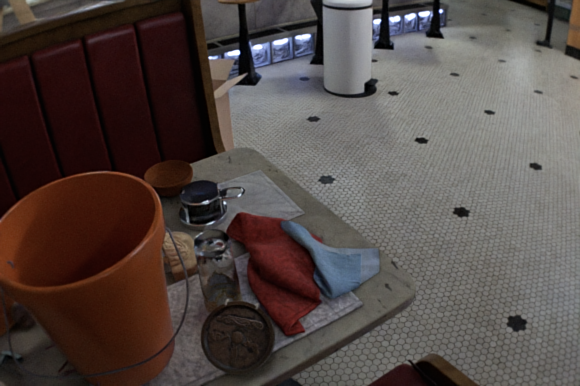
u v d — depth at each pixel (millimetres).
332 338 778
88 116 1428
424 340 1641
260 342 733
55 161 1422
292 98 3397
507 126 2982
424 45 4389
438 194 2380
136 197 700
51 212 695
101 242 760
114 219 741
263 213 1068
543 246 2009
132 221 732
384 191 2419
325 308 830
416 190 2416
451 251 2027
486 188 2407
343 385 1506
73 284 504
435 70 3823
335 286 844
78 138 1437
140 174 1619
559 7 5573
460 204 2303
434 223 2192
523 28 5090
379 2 4598
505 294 1792
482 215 2223
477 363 1533
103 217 739
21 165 1353
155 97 1538
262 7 3917
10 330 779
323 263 882
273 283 852
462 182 2461
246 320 749
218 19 3747
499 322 1676
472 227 2153
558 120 3060
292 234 919
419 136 2884
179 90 1577
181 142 1662
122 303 570
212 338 741
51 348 752
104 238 757
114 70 1418
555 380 1422
